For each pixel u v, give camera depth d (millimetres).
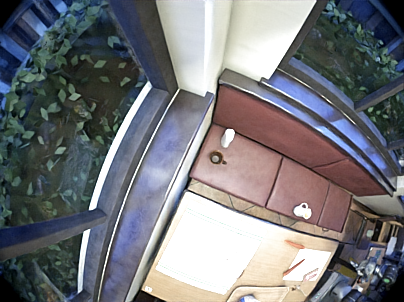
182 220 595
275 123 615
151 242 624
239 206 1285
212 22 209
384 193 445
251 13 248
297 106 478
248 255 555
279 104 479
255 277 529
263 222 590
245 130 817
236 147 945
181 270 544
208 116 761
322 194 868
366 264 200
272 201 875
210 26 212
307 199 859
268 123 641
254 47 360
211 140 957
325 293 381
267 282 517
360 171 495
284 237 570
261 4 208
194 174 919
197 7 155
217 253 562
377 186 460
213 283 526
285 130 625
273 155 933
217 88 641
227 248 566
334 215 819
